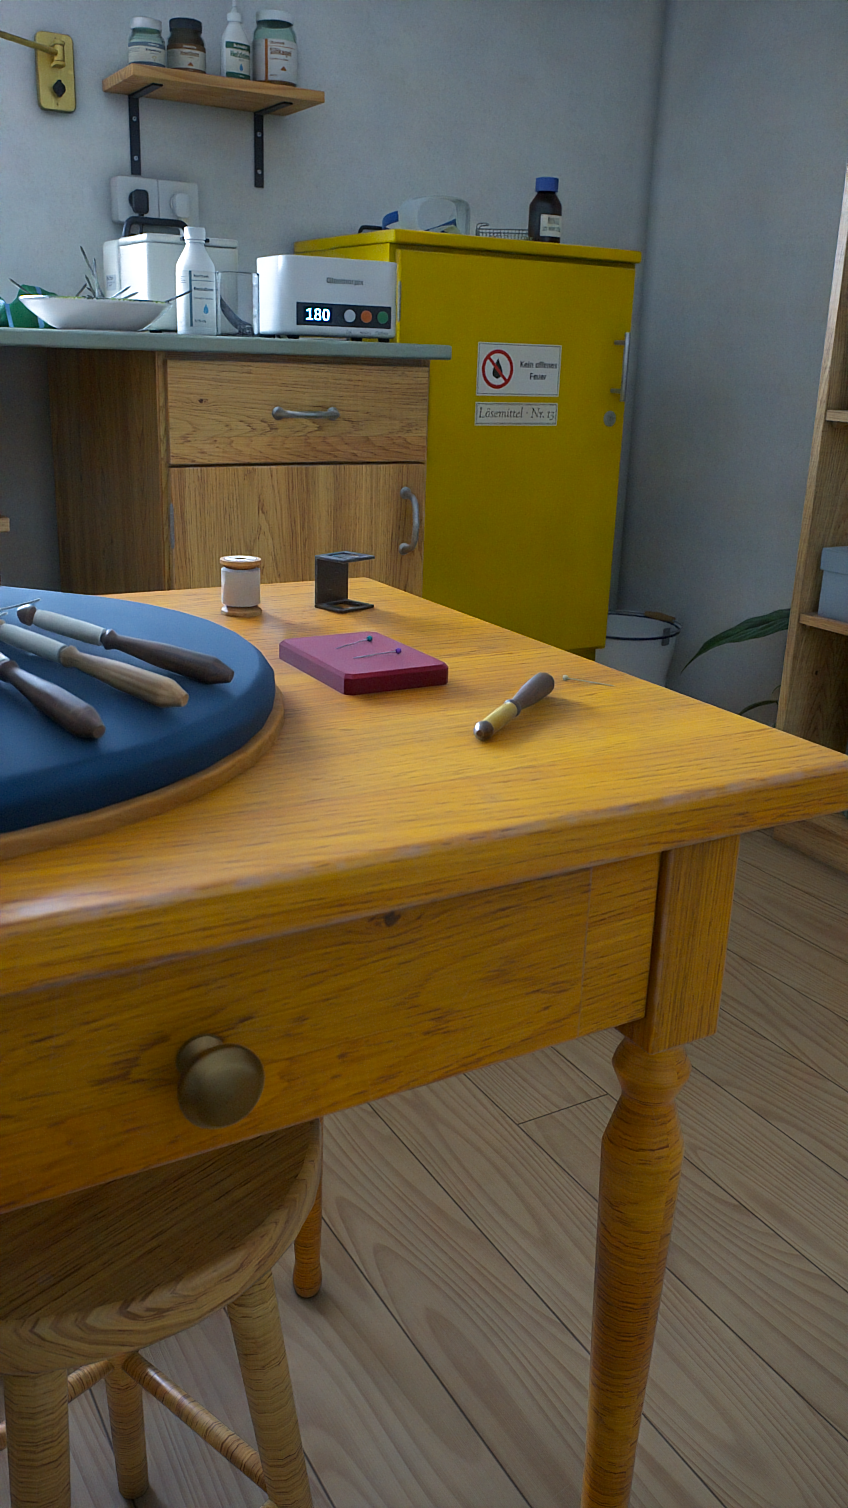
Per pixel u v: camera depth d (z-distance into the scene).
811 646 2.264
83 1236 0.626
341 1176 1.372
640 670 2.912
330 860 0.472
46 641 0.557
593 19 2.790
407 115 2.633
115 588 2.176
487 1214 1.319
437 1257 1.254
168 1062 0.477
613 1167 0.679
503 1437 1.048
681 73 2.859
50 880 0.445
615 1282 0.700
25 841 0.465
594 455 2.573
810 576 2.209
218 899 0.448
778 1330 1.175
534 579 2.587
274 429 1.937
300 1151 0.699
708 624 3.023
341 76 2.538
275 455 1.951
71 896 0.432
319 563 0.917
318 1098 0.520
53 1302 0.583
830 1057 1.643
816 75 2.530
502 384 2.410
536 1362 1.127
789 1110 1.523
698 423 2.962
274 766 0.574
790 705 2.281
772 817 0.591
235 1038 0.490
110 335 1.751
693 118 2.845
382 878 0.483
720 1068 1.608
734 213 2.774
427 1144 1.432
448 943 0.532
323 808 0.524
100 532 2.213
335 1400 1.078
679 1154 0.676
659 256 3.003
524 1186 1.366
